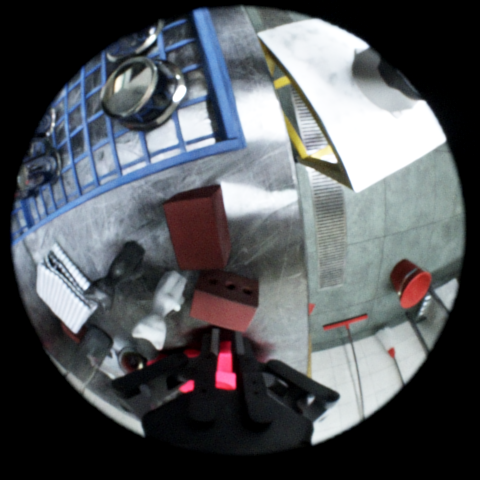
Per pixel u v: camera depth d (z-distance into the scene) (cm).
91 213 25.6
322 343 152.6
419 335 104.3
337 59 25.9
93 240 27.5
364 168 35.0
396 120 29.2
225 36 15.1
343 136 33.1
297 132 94.3
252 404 7.0
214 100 18.2
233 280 25.8
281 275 26.6
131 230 26.0
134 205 24.5
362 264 120.5
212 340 14.0
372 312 137.7
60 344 35.3
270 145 20.5
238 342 14.2
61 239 28.6
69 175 23.4
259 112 19.1
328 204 107.4
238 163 21.6
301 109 88.9
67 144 21.3
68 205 14.4
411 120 28.0
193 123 20.1
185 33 14.8
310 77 29.0
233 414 6.8
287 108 89.6
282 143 20.3
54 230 28.1
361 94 28.6
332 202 106.9
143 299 31.1
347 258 119.6
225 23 14.1
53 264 26.1
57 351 32.7
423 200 97.1
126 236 26.5
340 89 29.1
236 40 15.3
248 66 16.9
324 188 104.4
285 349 33.3
